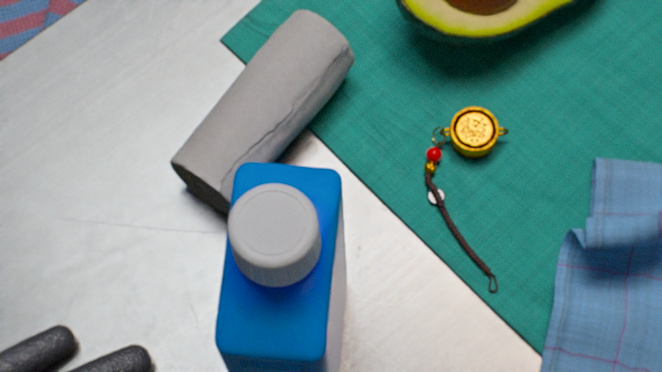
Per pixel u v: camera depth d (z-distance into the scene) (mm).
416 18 632
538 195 640
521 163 647
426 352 615
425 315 622
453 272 628
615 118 654
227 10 687
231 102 621
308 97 629
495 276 625
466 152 640
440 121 657
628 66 664
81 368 598
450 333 618
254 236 454
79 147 661
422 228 637
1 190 654
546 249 630
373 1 683
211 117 623
